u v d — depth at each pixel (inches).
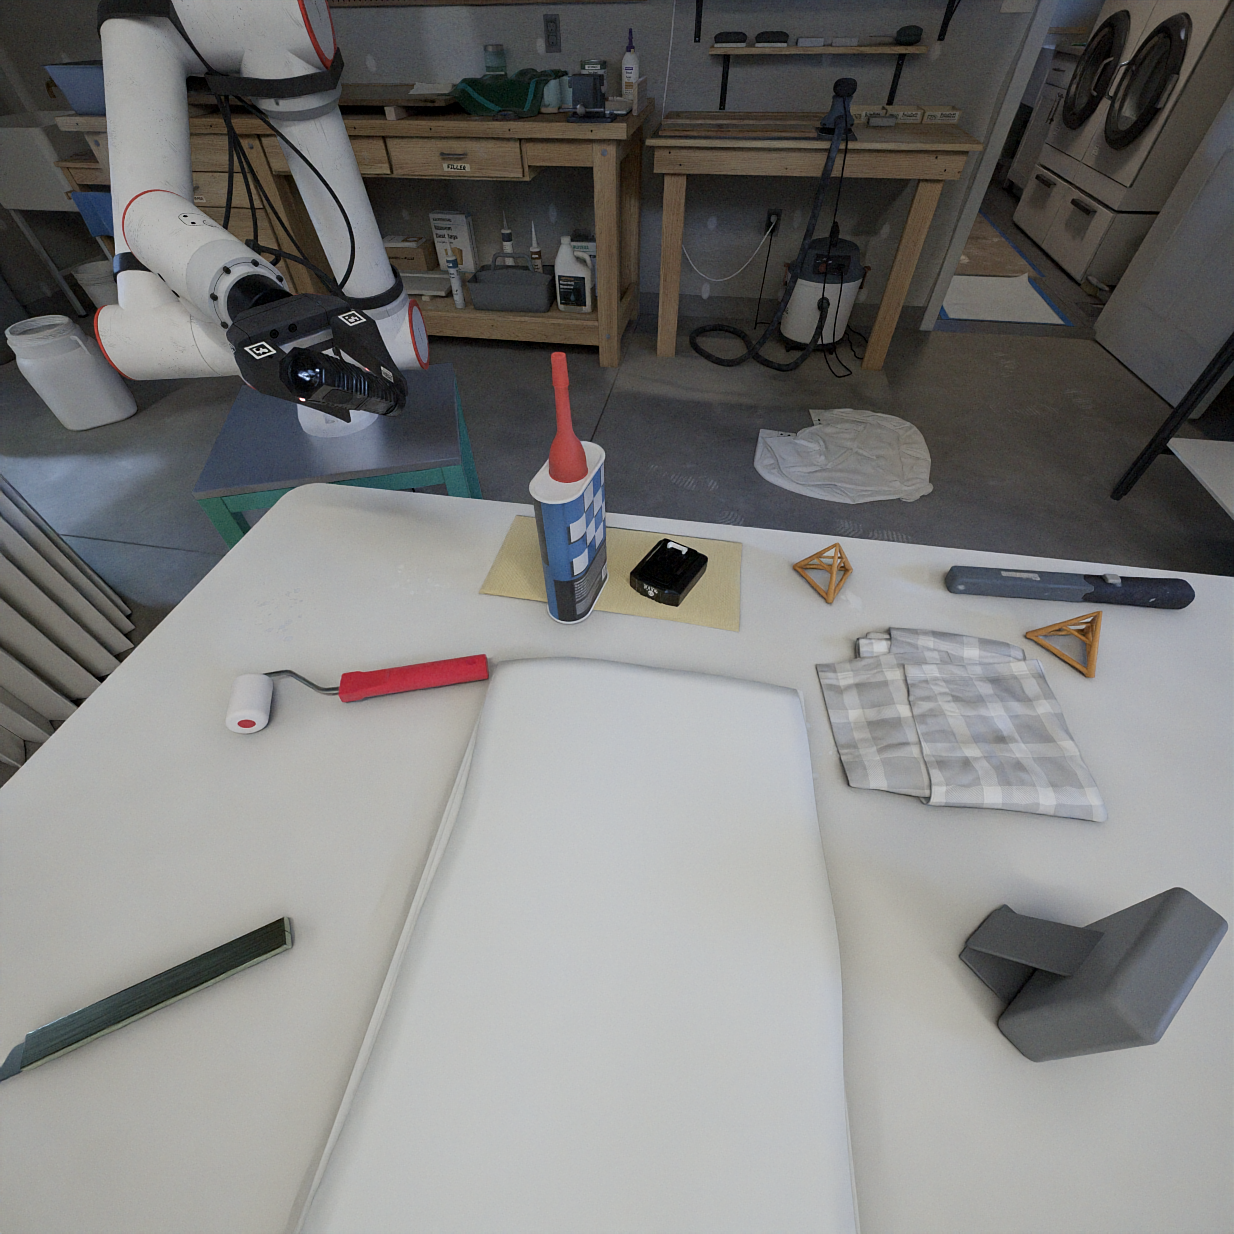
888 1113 13.78
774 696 21.01
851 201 104.08
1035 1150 13.31
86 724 21.53
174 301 25.05
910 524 74.62
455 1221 12.04
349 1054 14.69
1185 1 109.48
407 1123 13.14
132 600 66.98
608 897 16.42
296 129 28.91
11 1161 13.41
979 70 89.29
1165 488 79.23
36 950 16.40
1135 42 122.63
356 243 33.90
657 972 15.15
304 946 16.38
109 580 69.35
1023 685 21.43
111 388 92.65
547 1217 12.12
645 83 87.53
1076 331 115.19
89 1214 12.81
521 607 25.35
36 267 122.59
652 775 18.96
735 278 116.64
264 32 25.49
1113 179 124.74
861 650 22.86
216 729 21.30
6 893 17.46
